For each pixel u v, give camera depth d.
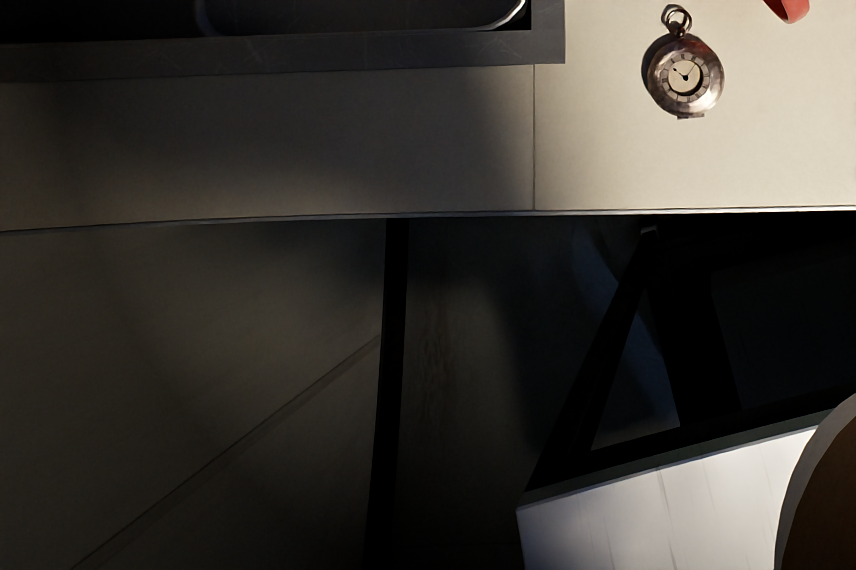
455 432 1.160
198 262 0.744
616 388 1.146
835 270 0.840
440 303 1.193
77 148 0.350
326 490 0.977
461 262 1.200
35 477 0.598
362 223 1.070
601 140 0.327
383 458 1.117
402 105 0.339
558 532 0.374
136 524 0.686
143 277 0.681
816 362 0.827
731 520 0.367
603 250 1.181
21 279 0.579
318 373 0.952
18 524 0.589
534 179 0.328
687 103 0.311
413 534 1.145
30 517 0.597
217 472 0.777
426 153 0.334
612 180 0.324
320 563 0.971
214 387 0.769
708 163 0.321
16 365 0.579
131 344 0.671
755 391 0.829
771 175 0.318
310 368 0.934
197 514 0.757
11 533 0.584
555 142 0.329
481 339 1.178
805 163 0.317
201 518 0.762
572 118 0.330
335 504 0.999
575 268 1.181
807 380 0.825
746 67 0.326
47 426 0.603
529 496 0.386
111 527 0.664
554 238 1.191
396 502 1.154
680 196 0.320
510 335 1.175
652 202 0.321
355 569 1.058
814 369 0.826
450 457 1.156
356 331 1.047
